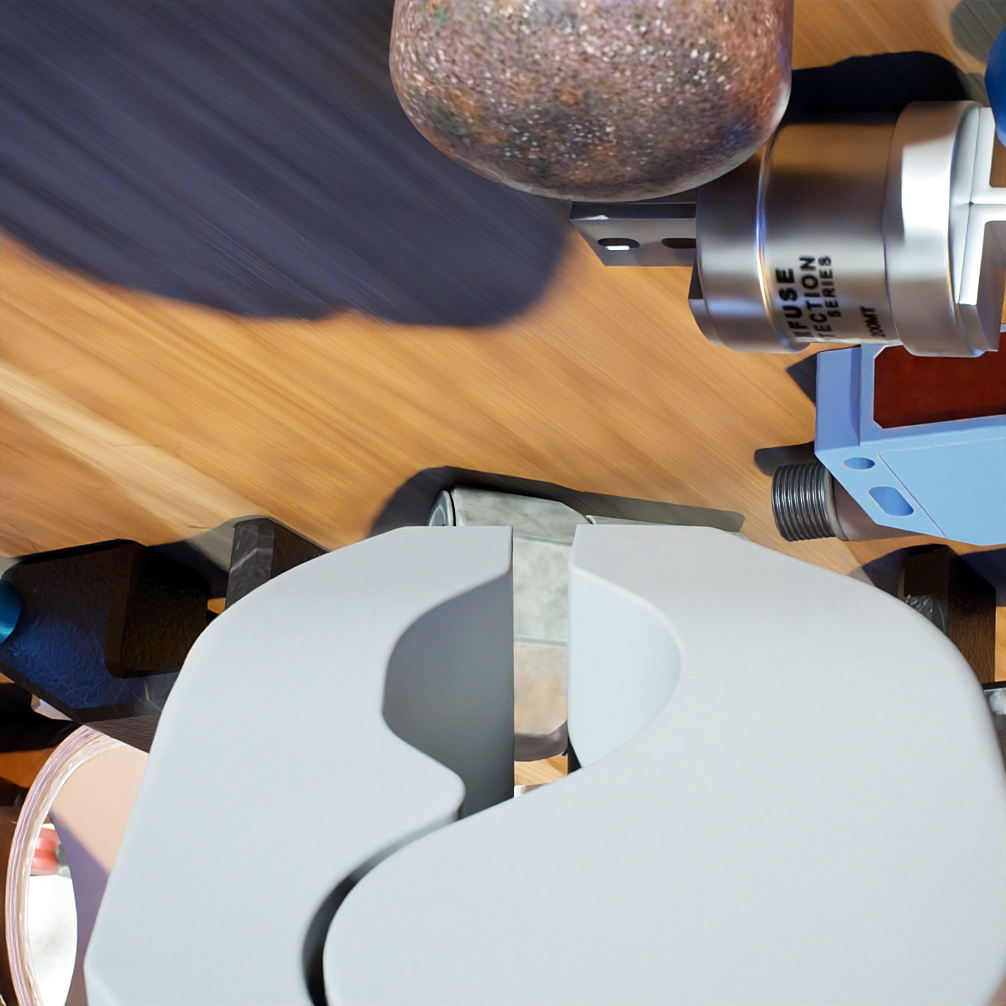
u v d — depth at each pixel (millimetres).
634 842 163
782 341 272
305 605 206
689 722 180
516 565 380
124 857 161
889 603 206
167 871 160
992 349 266
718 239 265
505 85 211
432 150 297
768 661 191
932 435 326
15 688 531
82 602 433
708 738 178
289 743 177
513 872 160
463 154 224
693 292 271
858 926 152
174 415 380
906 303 260
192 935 152
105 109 292
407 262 325
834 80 274
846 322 267
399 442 383
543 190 228
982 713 182
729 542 235
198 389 370
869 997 144
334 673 189
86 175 308
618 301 331
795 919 153
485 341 346
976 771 172
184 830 165
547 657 378
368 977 147
